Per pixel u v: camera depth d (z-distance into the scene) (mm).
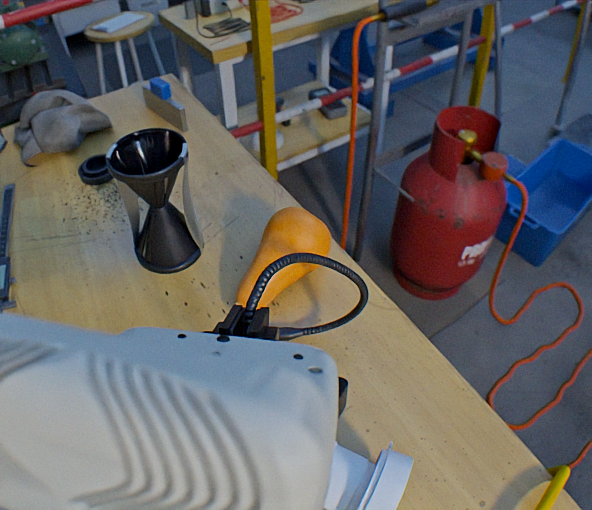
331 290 406
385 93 1546
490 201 968
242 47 1187
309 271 405
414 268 1142
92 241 515
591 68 2104
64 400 64
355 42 880
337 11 1280
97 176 607
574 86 1987
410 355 331
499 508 200
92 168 637
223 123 1351
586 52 2268
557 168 1457
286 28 1219
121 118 753
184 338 180
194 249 466
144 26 1906
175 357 73
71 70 1228
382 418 291
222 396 61
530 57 2325
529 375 913
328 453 109
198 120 709
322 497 96
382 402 302
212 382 64
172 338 180
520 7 3002
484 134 1038
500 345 1019
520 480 211
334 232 1524
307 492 52
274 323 387
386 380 317
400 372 320
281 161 1499
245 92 2486
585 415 746
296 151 1511
